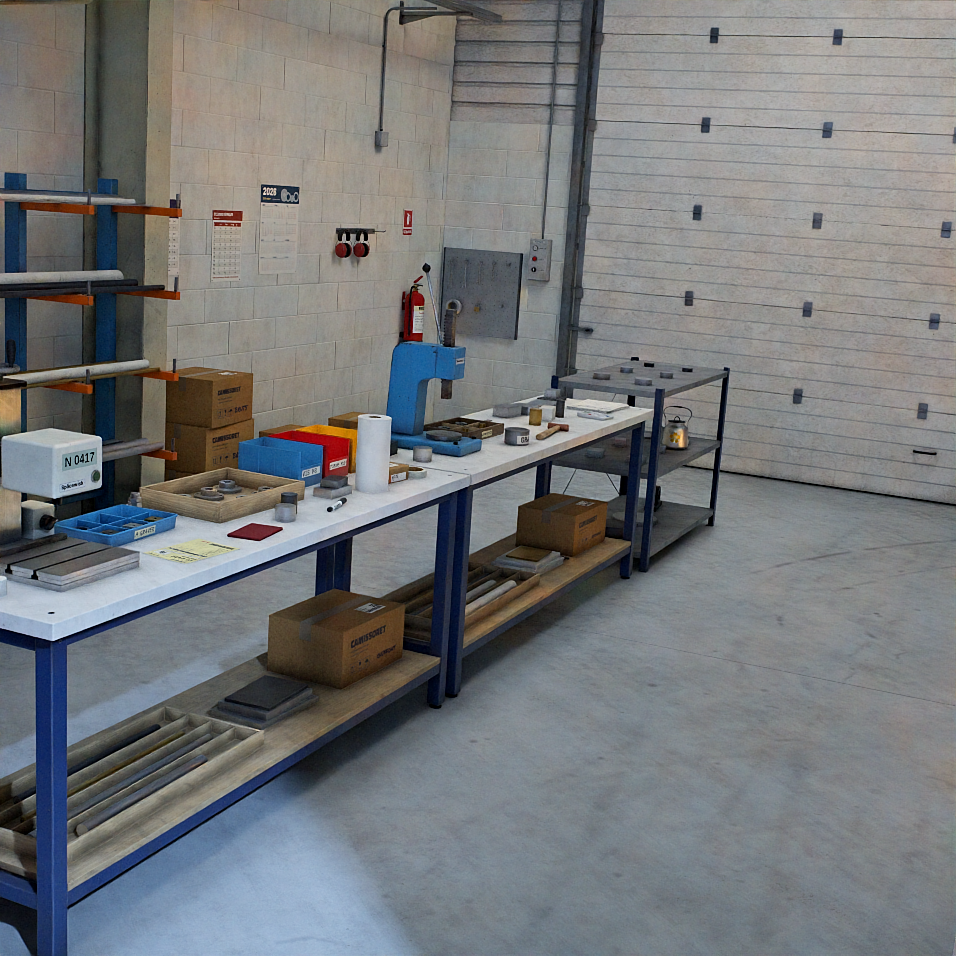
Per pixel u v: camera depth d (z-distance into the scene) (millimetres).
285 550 3689
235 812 3946
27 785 3533
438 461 4939
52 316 6720
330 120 8779
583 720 4837
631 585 6626
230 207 7933
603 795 4227
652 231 9670
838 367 9258
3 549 3217
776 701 5156
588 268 9919
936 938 3494
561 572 6027
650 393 6722
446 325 5064
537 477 6844
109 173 6809
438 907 3491
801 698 5206
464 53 10169
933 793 4401
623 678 5300
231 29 7693
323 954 3239
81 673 4964
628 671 5384
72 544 3357
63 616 2929
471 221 10361
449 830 3924
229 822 3881
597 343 9979
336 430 4788
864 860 3903
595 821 4044
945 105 8712
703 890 3670
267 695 4181
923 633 6150
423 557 6887
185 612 5751
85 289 6079
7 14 6166
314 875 3612
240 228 8047
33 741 4341
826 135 9052
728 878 3746
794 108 9120
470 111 10222
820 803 4271
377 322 9735
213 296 7908
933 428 9052
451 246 10466
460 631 4924
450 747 4521
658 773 4421
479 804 4107
